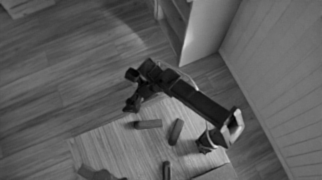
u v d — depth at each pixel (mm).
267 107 1816
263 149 1929
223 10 1587
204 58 2196
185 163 1057
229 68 2156
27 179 1782
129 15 2331
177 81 761
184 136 1098
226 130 667
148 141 1086
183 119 1125
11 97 2008
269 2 1346
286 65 1428
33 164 1825
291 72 1408
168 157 1064
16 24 2269
